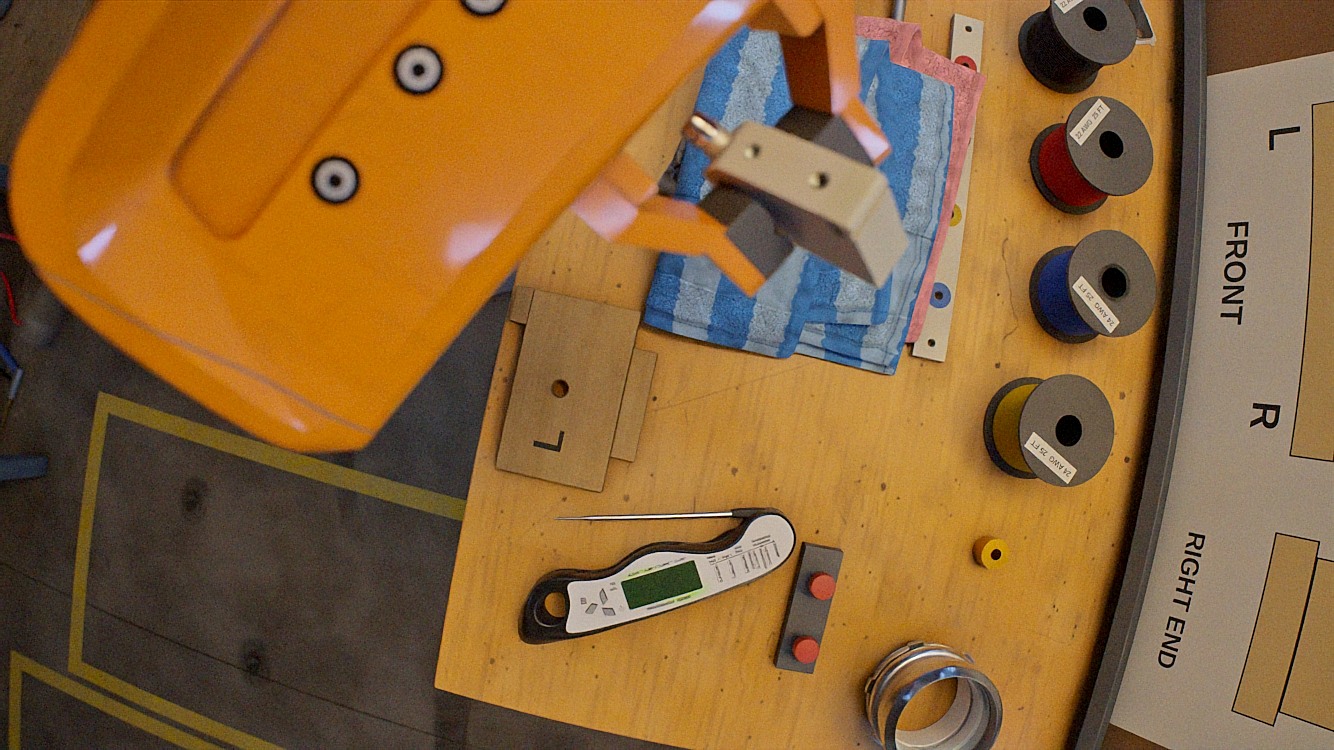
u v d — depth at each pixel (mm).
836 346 357
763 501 365
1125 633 336
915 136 332
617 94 102
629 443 358
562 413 358
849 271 146
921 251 337
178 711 1197
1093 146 329
